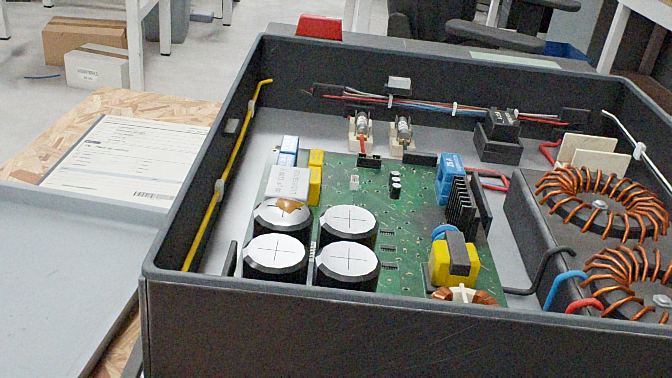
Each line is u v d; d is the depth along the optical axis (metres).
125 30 3.088
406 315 0.281
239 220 0.456
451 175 0.464
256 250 0.317
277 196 0.391
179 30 3.427
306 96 0.635
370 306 0.279
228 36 3.700
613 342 0.286
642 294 0.365
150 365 0.303
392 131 0.606
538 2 2.080
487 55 0.693
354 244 0.332
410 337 0.288
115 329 0.443
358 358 0.296
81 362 0.391
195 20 3.878
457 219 0.425
